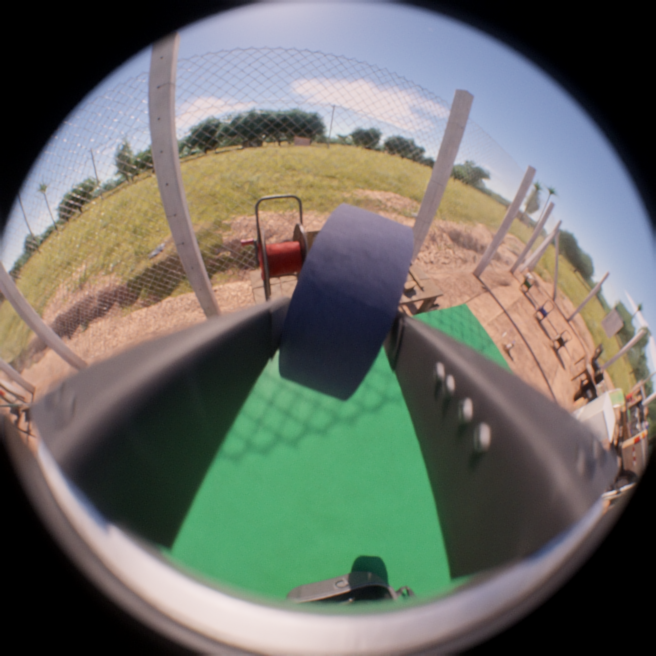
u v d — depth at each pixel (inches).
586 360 60.72
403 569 9.01
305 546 10.63
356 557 10.16
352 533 11.72
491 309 90.75
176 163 21.68
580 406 42.31
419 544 10.71
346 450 16.41
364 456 16.19
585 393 54.05
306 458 15.62
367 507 13.32
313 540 11.08
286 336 3.12
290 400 18.59
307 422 17.57
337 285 2.80
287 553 9.98
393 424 18.20
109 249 89.96
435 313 28.21
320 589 6.67
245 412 17.25
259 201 28.28
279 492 13.48
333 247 2.81
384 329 2.84
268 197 28.41
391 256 2.83
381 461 15.99
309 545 10.74
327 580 7.95
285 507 12.73
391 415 18.74
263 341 2.63
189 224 34.45
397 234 3.04
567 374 71.75
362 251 2.81
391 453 16.48
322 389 3.86
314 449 16.18
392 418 18.56
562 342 75.19
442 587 6.56
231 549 9.20
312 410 18.30
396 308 2.77
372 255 2.81
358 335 2.91
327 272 2.79
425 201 53.51
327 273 2.79
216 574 6.89
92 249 95.08
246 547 9.68
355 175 229.12
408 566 9.19
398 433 17.69
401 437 17.46
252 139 1043.74
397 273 2.78
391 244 2.90
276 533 11.10
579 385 67.47
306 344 3.12
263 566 8.71
